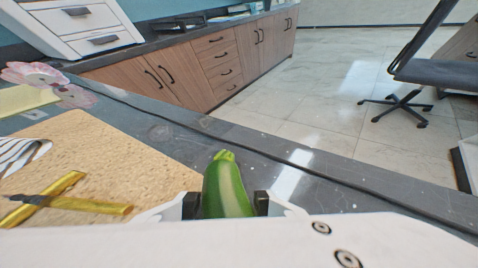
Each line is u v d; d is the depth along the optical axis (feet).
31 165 0.598
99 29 1.994
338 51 7.944
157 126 0.728
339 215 0.231
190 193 0.330
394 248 0.165
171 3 3.587
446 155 2.939
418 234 0.191
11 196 0.418
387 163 2.937
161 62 2.717
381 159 3.014
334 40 9.524
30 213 0.431
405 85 4.911
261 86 5.863
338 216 0.227
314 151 0.527
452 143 3.125
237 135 0.626
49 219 0.428
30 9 1.542
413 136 3.357
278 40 5.823
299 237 0.175
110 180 0.507
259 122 4.251
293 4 5.396
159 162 0.544
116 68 2.240
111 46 2.161
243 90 5.766
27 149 0.666
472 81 2.432
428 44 7.407
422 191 0.397
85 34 1.916
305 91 5.256
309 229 0.190
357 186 0.408
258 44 4.877
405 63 2.633
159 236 0.166
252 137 0.608
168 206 0.267
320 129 3.807
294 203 0.406
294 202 0.408
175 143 0.627
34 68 1.116
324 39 9.924
